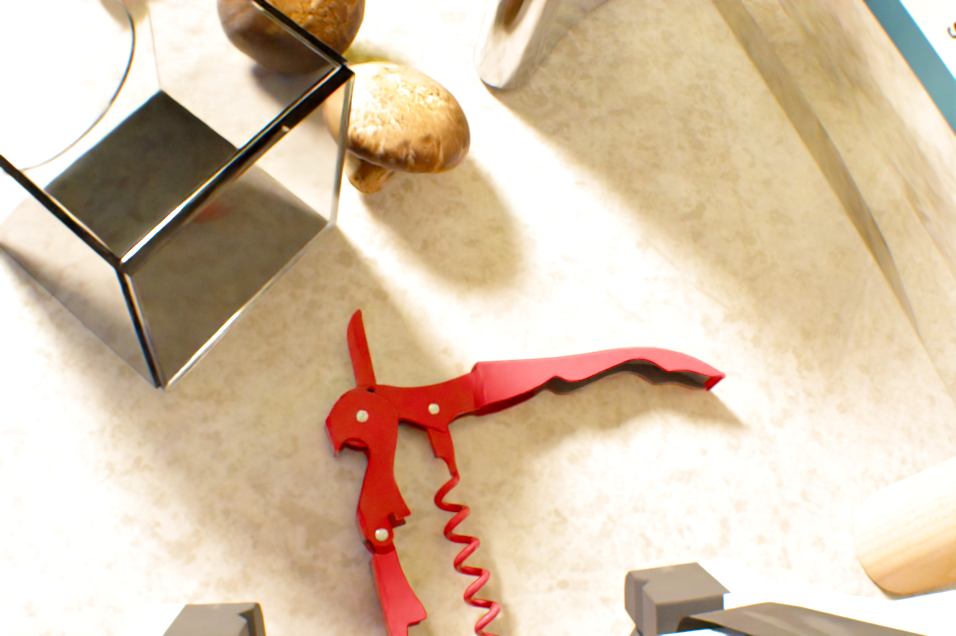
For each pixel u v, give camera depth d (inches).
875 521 10.63
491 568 10.08
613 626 10.08
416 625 9.68
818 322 12.21
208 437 10.02
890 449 11.67
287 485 10.00
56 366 9.97
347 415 9.99
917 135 13.18
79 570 9.18
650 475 10.88
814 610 2.69
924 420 11.96
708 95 13.40
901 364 12.23
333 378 10.58
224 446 10.02
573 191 12.23
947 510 9.31
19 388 9.78
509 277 11.53
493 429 10.72
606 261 11.90
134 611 9.15
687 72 13.49
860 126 14.16
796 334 12.06
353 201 11.52
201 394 10.19
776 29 14.62
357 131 10.49
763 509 10.99
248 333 10.58
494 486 10.46
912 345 12.40
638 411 11.17
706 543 10.68
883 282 12.72
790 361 11.88
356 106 10.54
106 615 9.07
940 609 2.65
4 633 8.76
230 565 9.54
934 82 12.75
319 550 9.79
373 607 9.67
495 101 12.56
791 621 2.59
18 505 9.30
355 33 11.86
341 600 9.63
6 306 10.11
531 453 10.70
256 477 9.96
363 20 11.96
